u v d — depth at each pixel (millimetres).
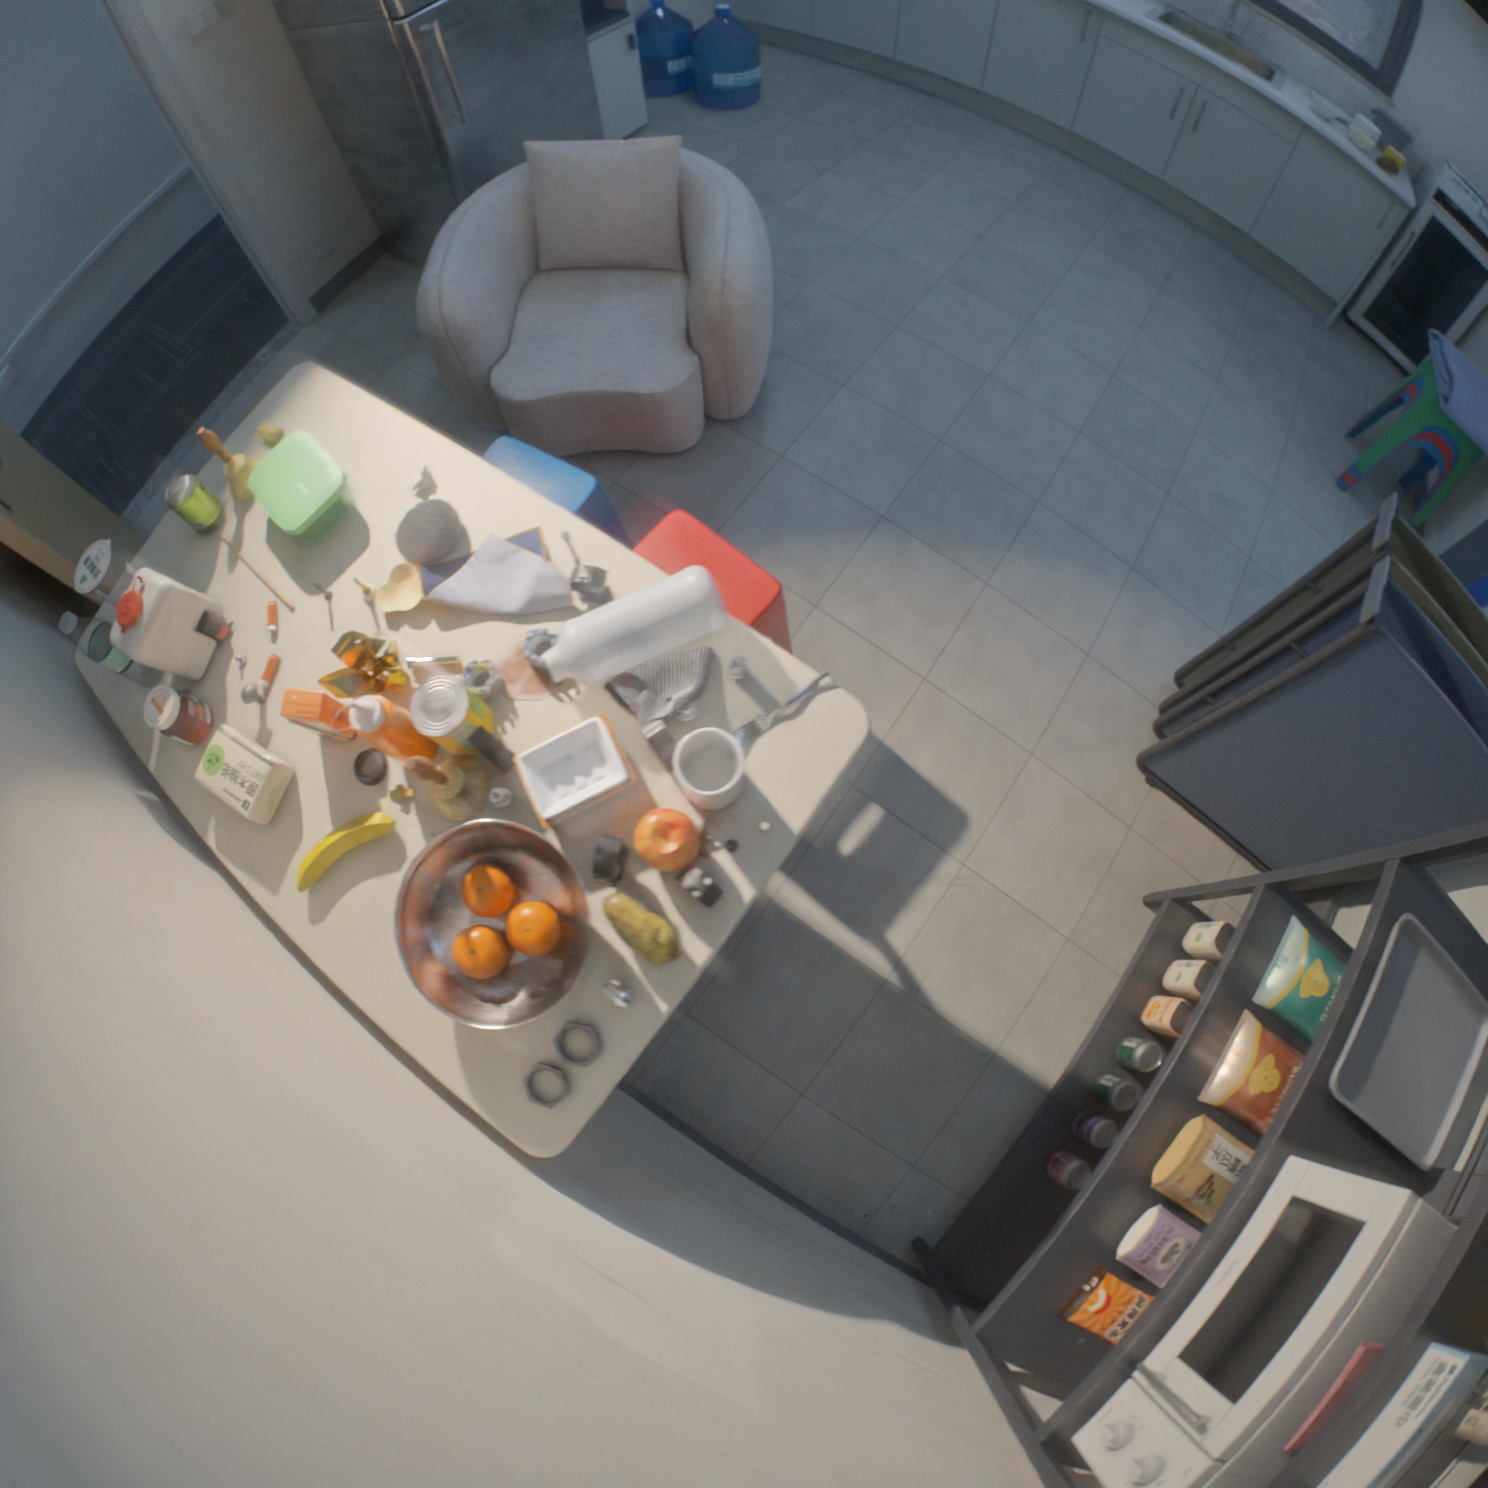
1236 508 1820
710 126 2296
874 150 2227
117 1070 451
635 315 1662
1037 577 1787
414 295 2126
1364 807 1095
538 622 1010
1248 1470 355
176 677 1026
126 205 1864
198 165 1357
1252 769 1303
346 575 1046
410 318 2098
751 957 1611
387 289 2146
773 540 1836
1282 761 1207
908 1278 1327
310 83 1367
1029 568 1793
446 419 1980
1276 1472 342
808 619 1784
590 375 1624
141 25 754
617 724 972
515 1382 452
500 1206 733
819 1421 615
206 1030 619
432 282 1430
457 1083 873
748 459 1895
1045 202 2145
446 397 2001
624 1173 1062
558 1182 889
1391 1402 240
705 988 1600
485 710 951
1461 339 1586
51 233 1617
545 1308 590
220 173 1413
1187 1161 950
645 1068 1564
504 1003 864
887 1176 1480
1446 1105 653
